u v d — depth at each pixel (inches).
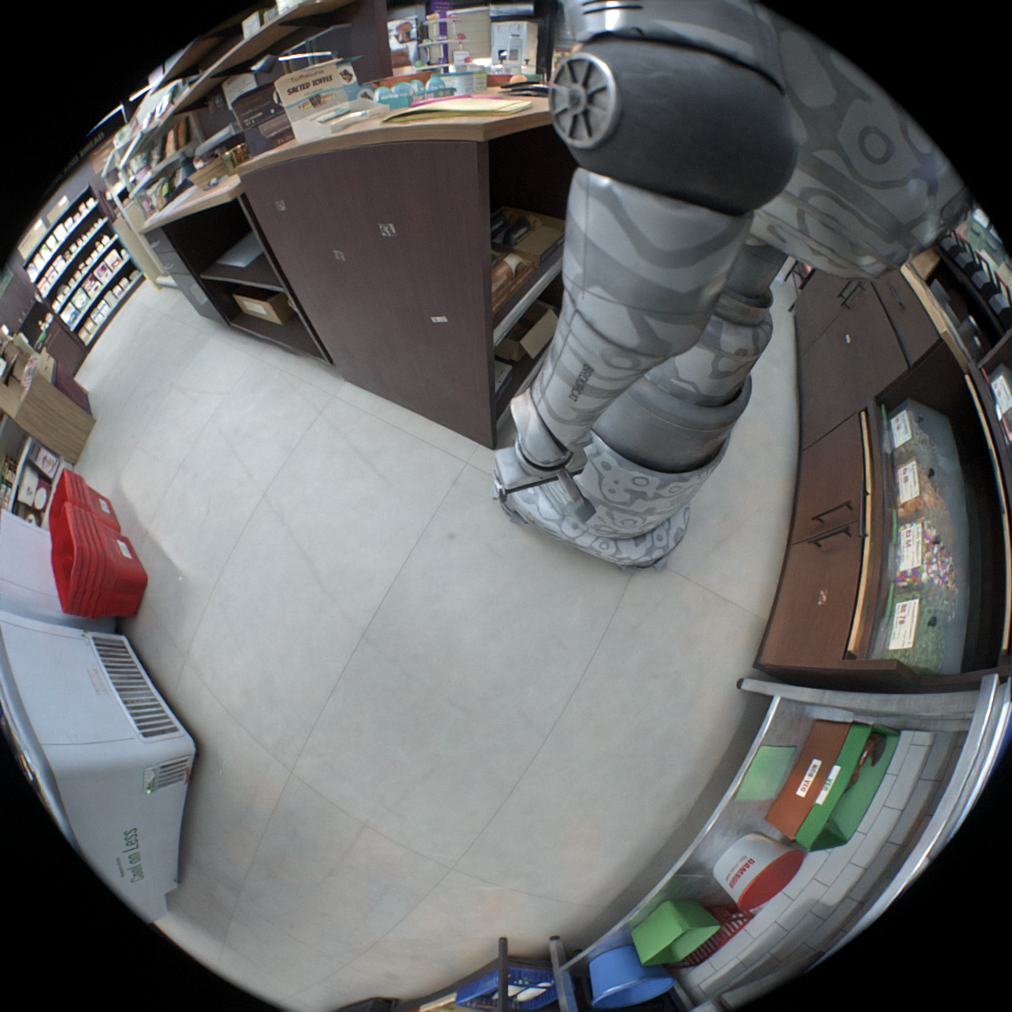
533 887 24.26
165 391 47.90
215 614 34.84
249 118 8.91
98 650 20.81
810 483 35.28
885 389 22.24
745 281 9.69
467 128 9.55
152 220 21.76
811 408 39.75
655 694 33.45
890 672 12.70
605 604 36.93
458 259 18.28
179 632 33.33
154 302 63.51
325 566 37.75
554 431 11.30
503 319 25.92
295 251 22.70
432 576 37.74
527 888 24.20
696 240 3.27
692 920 11.65
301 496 40.54
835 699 17.28
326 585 37.02
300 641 34.67
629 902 22.13
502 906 22.79
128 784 11.06
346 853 24.92
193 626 33.92
